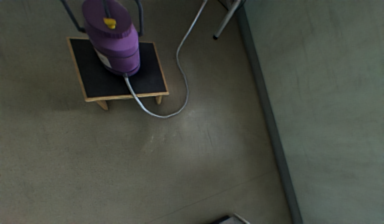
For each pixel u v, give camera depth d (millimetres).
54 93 758
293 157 1175
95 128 814
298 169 1164
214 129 1108
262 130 1296
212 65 1152
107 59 546
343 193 924
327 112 886
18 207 671
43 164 717
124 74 640
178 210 950
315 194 1092
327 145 933
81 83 610
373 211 815
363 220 867
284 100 1115
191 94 1059
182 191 971
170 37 1036
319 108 918
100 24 427
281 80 1094
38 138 719
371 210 821
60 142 750
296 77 992
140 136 901
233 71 1228
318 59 856
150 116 934
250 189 1188
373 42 657
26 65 725
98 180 798
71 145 766
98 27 424
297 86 1002
